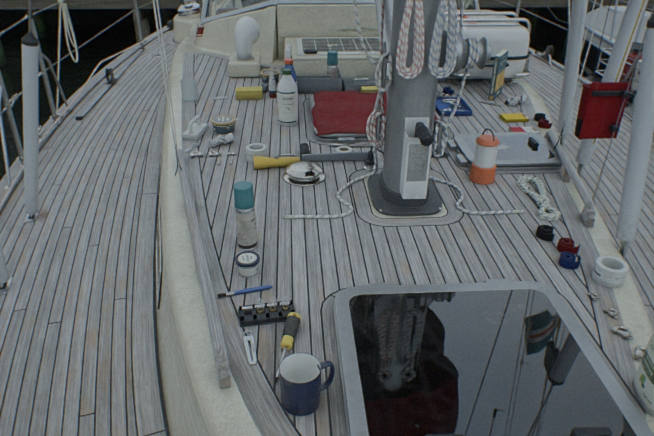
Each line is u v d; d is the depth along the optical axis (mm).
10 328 1810
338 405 1126
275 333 1308
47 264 2120
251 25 3038
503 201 1875
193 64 3322
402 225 1736
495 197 1900
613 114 1842
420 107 1656
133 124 3391
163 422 1495
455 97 2782
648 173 2848
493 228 1724
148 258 2159
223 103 2718
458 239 1668
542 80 4247
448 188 1955
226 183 1976
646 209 2523
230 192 1917
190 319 1351
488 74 2920
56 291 1978
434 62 1548
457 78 3026
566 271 1531
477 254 1600
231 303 1402
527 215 1795
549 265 1555
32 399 1559
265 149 2123
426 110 1666
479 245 1641
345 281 1484
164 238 1693
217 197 1885
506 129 2446
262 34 3369
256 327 1326
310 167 1995
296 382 1159
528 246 1638
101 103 3719
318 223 1743
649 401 1104
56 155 2988
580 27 2073
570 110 2044
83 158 2957
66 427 1479
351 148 2206
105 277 2052
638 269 2119
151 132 3281
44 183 2703
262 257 1579
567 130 2313
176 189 1936
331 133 2301
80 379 1624
